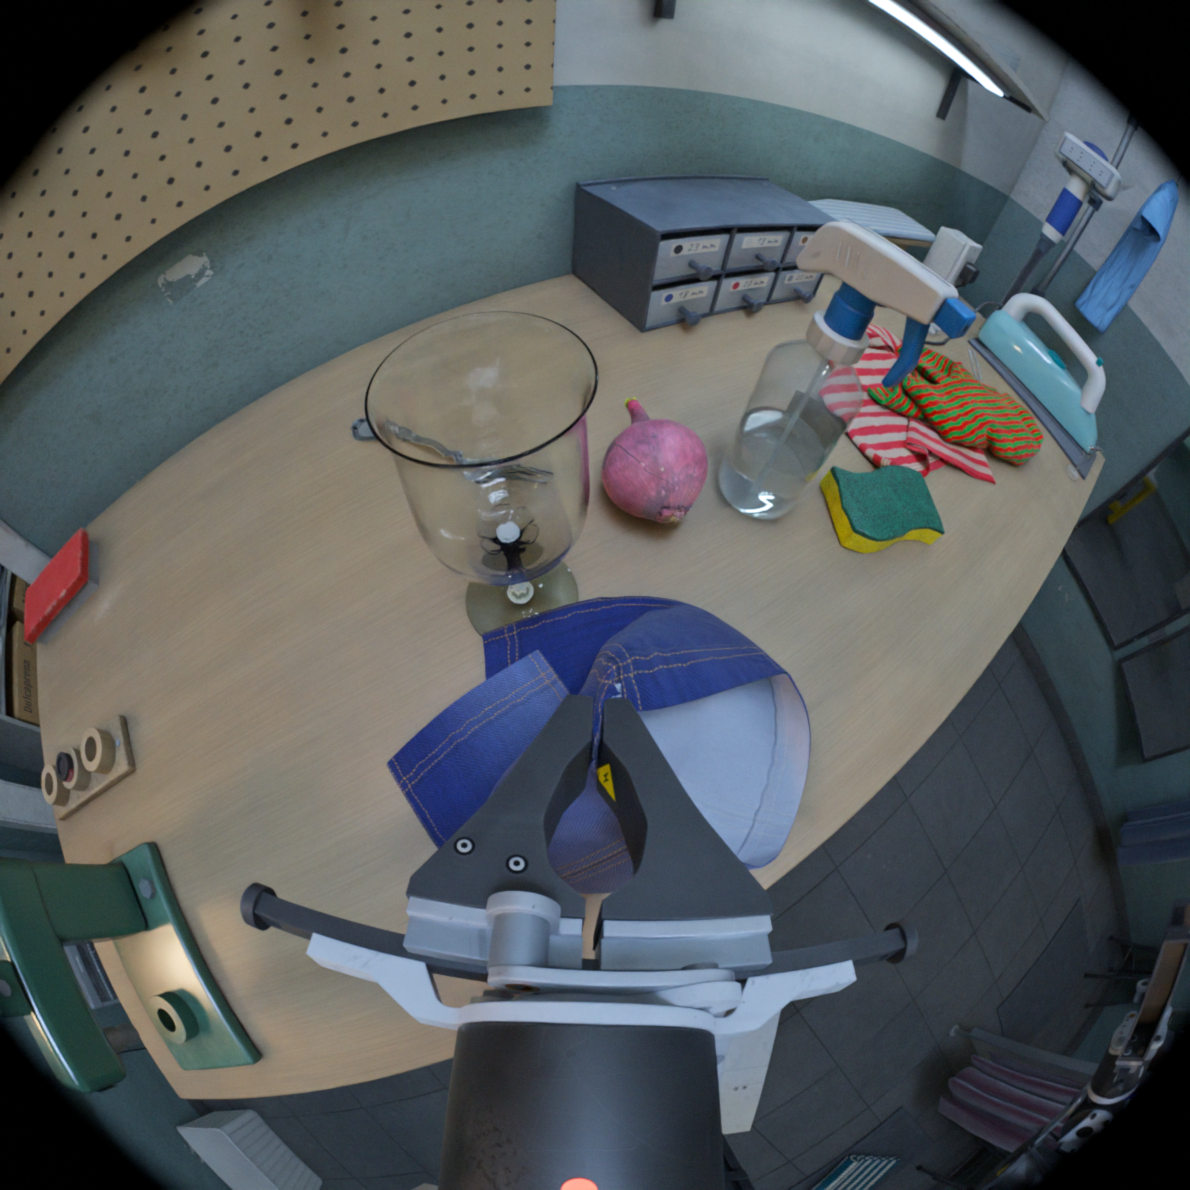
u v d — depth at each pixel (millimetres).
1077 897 929
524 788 124
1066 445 461
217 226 213
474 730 282
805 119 350
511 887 98
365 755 274
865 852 1050
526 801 120
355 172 250
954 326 150
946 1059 743
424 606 313
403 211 312
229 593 306
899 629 329
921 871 1023
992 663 1278
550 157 326
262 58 97
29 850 552
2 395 140
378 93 183
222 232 221
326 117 180
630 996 74
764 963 85
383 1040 199
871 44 214
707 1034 66
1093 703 1018
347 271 335
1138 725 781
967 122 343
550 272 465
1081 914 890
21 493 220
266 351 351
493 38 173
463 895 94
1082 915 887
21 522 237
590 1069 53
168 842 229
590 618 312
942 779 1128
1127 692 834
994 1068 474
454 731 281
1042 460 441
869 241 158
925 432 406
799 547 349
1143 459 618
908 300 160
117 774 230
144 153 101
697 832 115
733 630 268
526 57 202
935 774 1134
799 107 329
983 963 883
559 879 101
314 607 308
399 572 322
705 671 205
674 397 400
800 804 278
